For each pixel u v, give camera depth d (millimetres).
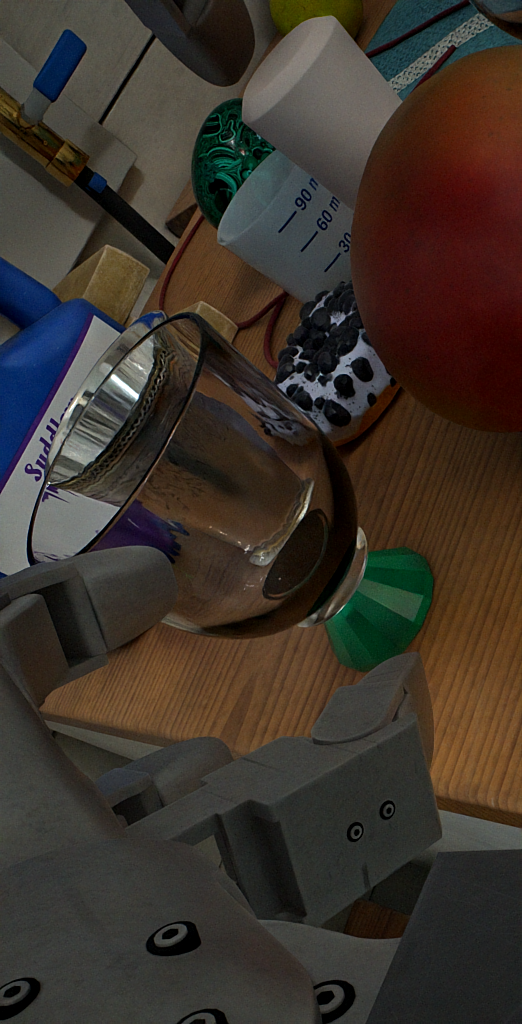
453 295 254
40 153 685
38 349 413
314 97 357
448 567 337
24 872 105
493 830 386
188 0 221
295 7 643
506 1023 70
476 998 73
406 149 263
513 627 301
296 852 154
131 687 466
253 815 153
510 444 343
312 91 355
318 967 96
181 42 230
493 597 314
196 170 510
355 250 283
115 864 107
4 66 695
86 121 743
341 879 163
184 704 423
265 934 96
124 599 228
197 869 111
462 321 257
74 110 735
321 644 371
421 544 354
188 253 720
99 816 129
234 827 151
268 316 550
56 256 738
